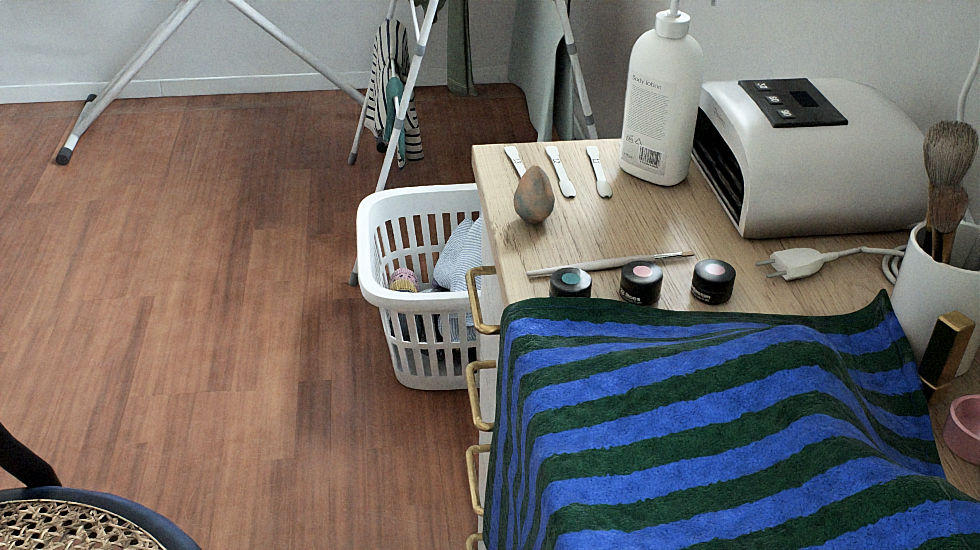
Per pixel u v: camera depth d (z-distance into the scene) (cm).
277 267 214.4
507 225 88.7
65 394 179.1
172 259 216.5
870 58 107.7
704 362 65.7
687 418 63.3
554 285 76.8
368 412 176.3
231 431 171.7
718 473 60.4
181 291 206.5
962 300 67.1
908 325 70.6
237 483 161.6
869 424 63.1
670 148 92.1
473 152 100.7
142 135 266.8
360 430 172.4
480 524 134.5
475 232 177.8
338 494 159.9
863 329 74.5
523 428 70.5
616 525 59.2
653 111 90.8
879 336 73.0
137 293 205.6
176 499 158.5
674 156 92.6
